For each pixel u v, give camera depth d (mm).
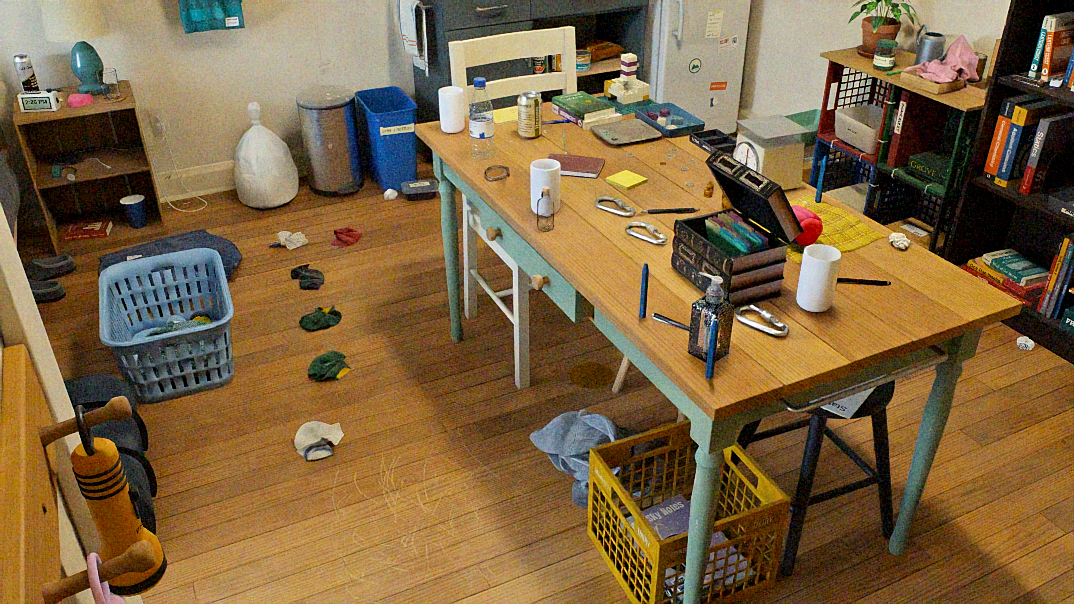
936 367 1895
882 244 1974
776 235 1760
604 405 2679
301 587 2096
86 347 2953
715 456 1633
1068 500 2326
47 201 3570
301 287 3281
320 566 2151
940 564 2145
